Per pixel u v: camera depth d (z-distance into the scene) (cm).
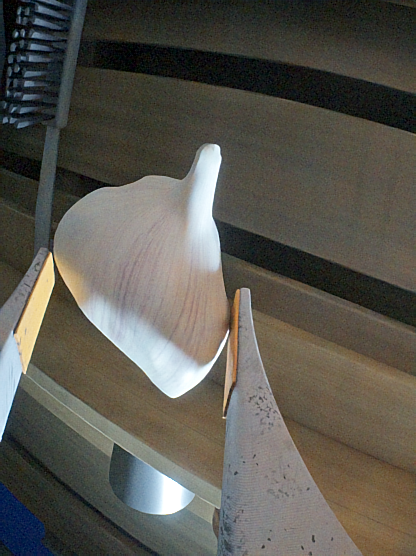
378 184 41.0
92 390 39.3
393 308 53.0
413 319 52.0
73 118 58.5
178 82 49.8
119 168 55.7
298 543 10.4
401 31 37.4
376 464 36.5
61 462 72.6
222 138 48.2
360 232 42.6
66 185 63.7
